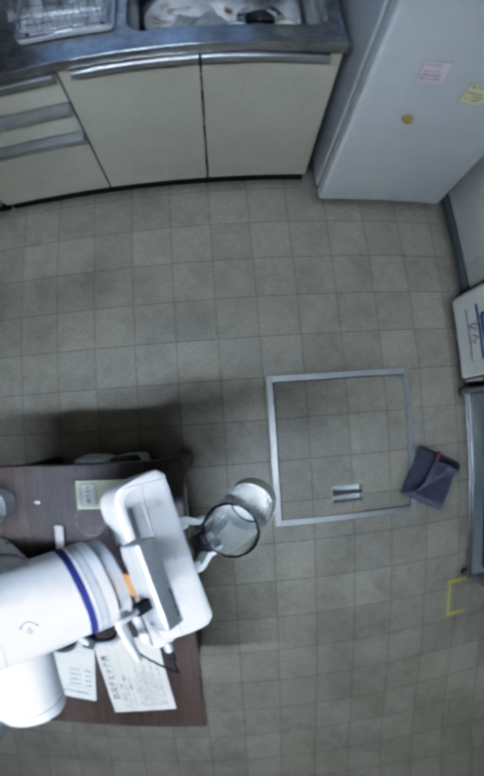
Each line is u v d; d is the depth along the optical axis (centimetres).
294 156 142.1
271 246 161.9
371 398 158.3
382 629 152.8
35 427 157.9
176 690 84.4
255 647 152.6
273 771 148.3
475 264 147.3
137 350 159.5
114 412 158.2
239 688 151.4
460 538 154.9
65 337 159.9
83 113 107.9
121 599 40.6
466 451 157.0
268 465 157.0
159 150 133.7
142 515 47.6
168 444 157.5
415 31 71.6
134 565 37.8
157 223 162.5
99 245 162.1
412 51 77.1
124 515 45.2
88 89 97.6
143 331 159.9
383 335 159.8
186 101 108.7
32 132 112.1
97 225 162.6
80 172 140.9
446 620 152.7
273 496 58.1
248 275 161.2
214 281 161.0
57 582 37.7
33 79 86.8
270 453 157.2
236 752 149.1
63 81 92.5
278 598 153.9
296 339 159.7
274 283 161.0
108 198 163.3
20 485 87.3
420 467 154.4
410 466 156.6
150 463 87.6
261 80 100.7
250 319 160.1
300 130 125.8
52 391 158.7
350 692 150.9
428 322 160.1
